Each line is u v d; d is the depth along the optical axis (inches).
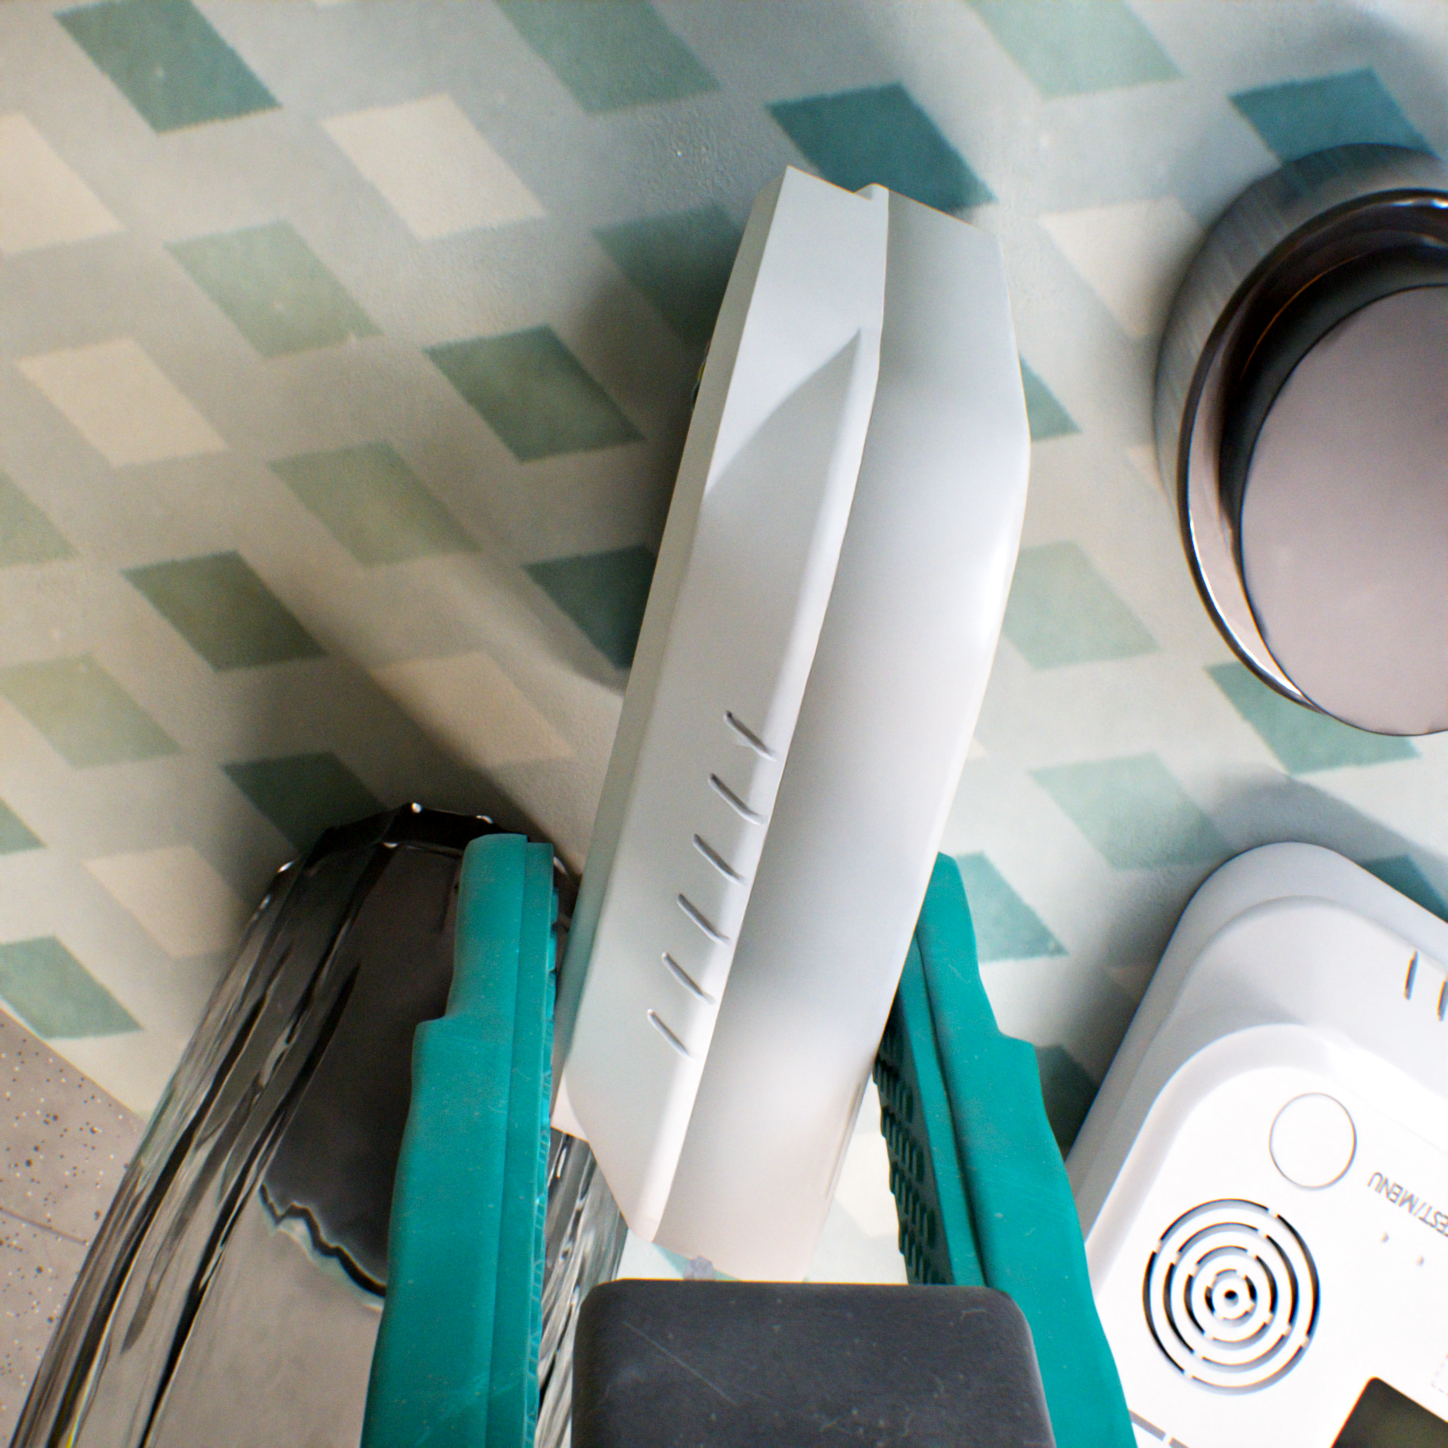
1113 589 12.87
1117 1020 13.80
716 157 12.30
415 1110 7.93
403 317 12.81
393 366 12.91
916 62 12.01
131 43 12.45
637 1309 5.17
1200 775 13.19
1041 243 12.26
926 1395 5.00
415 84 12.35
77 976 14.55
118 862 14.23
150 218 12.78
